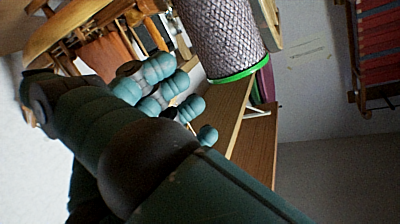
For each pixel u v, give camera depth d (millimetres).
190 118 117
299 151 1751
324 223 1160
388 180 1189
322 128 1686
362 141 1524
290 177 1562
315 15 1242
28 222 267
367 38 963
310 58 1405
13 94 283
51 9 187
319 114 1624
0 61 276
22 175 273
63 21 164
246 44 157
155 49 389
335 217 1159
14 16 184
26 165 280
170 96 108
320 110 1601
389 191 1134
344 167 1412
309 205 1299
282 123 1819
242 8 149
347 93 1426
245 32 154
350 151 1501
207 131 114
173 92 108
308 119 1691
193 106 114
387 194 1126
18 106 286
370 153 1404
